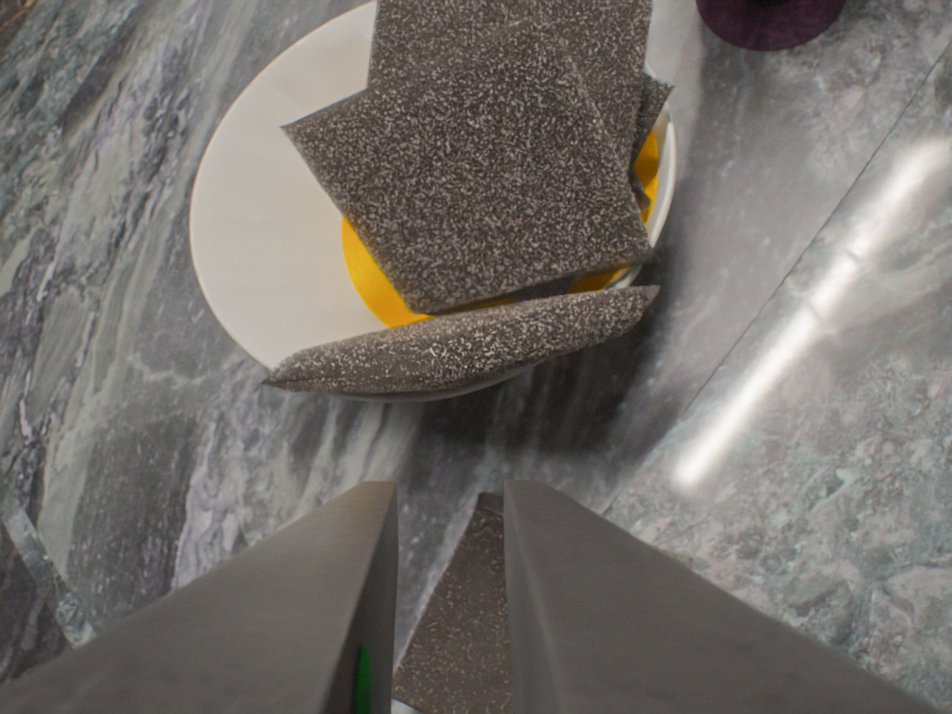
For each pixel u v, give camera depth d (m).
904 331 0.289
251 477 0.409
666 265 0.335
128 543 0.440
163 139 0.503
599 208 0.242
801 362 0.304
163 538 0.428
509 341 0.201
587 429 0.335
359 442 0.384
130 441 0.456
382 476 0.374
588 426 0.335
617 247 0.251
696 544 0.307
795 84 0.326
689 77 0.349
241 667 0.051
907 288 0.291
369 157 0.246
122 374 0.471
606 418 0.333
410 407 0.376
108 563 0.444
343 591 0.066
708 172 0.336
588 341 0.226
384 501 0.096
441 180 0.247
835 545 0.284
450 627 0.306
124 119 0.529
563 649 0.054
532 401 0.349
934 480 0.272
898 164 0.302
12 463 0.506
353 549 0.077
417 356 0.189
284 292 0.324
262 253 0.328
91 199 0.525
